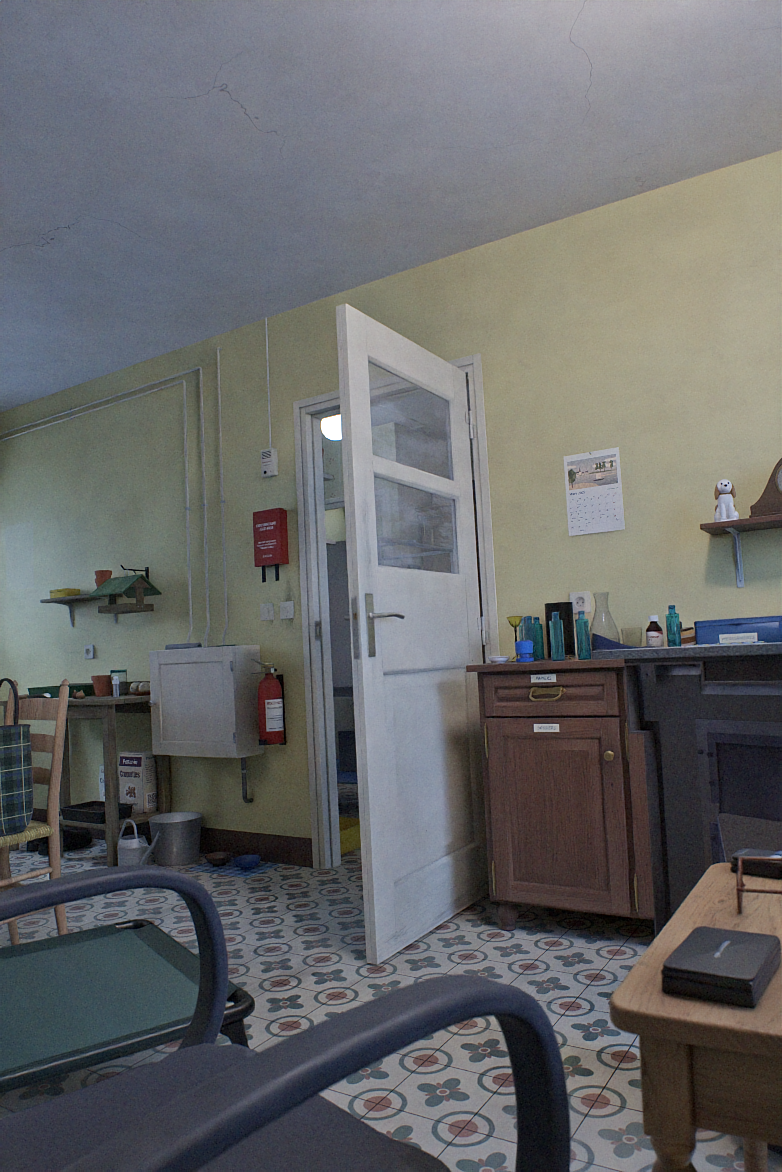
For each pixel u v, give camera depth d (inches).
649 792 67.44
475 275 126.88
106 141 95.18
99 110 89.50
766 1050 24.19
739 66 87.21
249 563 149.52
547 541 118.90
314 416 144.97
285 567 144.94
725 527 99.30
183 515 159.24
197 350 159.11
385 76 87.03
